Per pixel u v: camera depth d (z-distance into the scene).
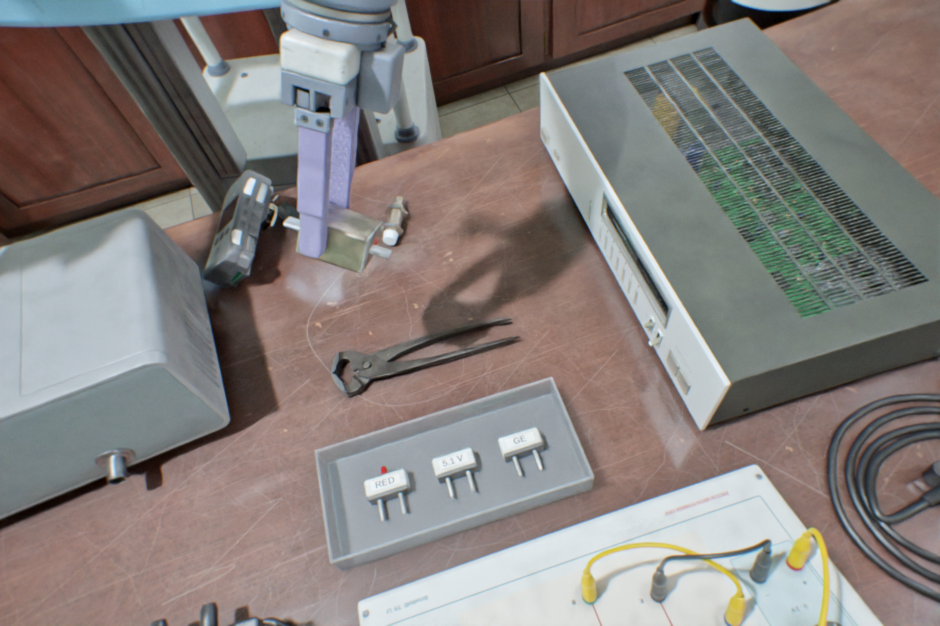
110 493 0.563
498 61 2.090
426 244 0.690
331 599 0.492
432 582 0.459
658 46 0.686
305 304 0.660
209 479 0.560
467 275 0.660
